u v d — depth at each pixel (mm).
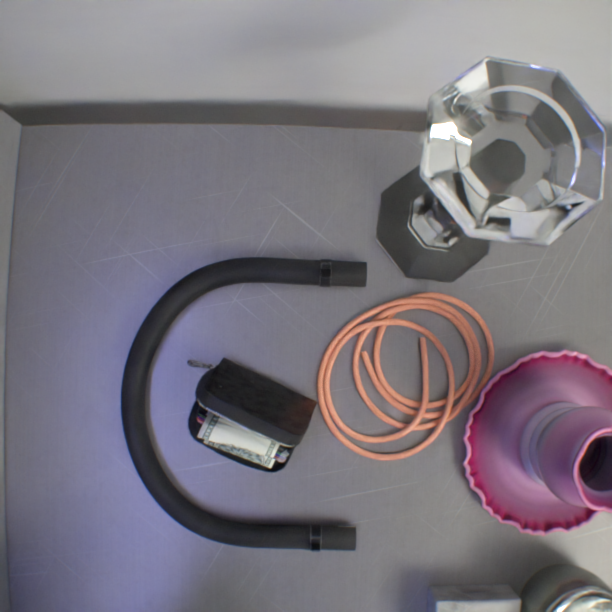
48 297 702
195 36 589
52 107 783
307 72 673
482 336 704
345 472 699
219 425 637
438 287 705
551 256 707
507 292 706
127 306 702
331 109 787
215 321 703
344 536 673
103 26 562
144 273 703
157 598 693
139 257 704
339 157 709
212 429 634
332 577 695
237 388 651
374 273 705
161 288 703
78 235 704
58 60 636
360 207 707
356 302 704
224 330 702
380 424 701
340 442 700
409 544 697
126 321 702
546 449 591
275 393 669
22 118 822
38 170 706
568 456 570
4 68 649
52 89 720
